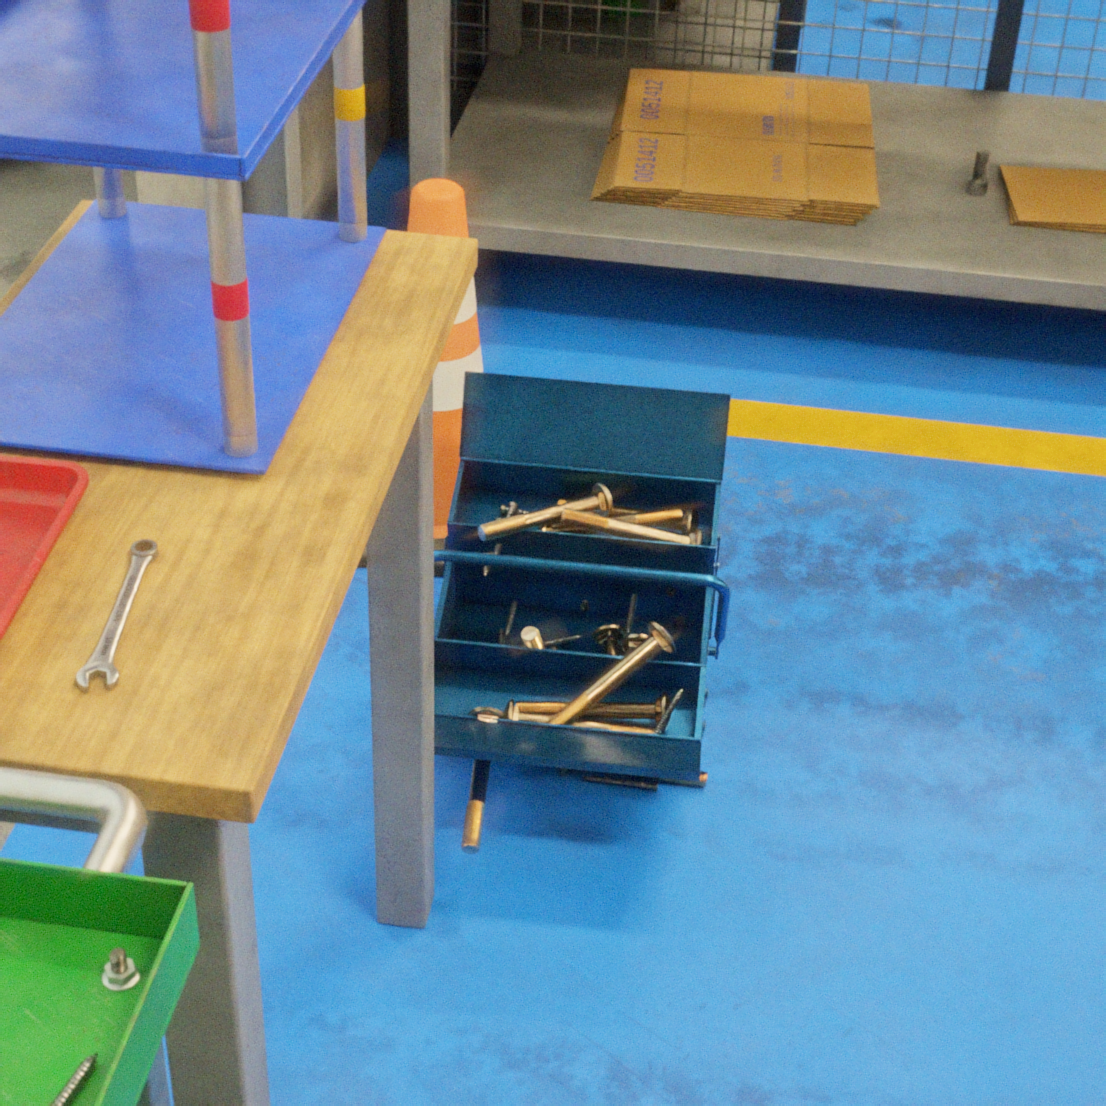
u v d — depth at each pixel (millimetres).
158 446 1249
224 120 1108
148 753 1026
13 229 3103
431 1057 1769
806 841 2017
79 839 1982
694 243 2700
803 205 2759
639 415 2160
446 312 1435
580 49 3450
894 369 2831
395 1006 1816
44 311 1390
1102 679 2254
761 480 2576
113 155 1116
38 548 1171
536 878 1959
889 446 2656
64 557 1167
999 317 2974
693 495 2185
